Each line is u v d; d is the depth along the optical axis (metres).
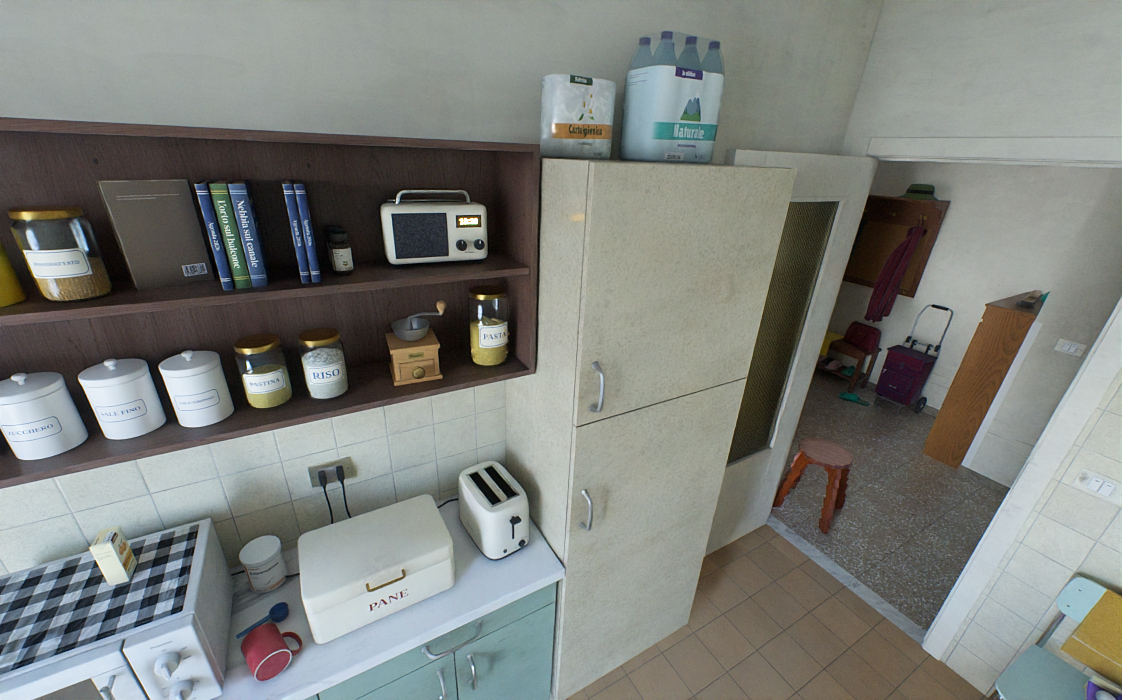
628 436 1.309
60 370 0.976
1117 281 2.528
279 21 0.964
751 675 1.965
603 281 1.050
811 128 1.903
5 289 0.782
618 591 1.610
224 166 0.983
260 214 1.047
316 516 1.441
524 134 1.314
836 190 1.864
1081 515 1.581
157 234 0.893
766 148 1.817
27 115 0.842
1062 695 1.509
